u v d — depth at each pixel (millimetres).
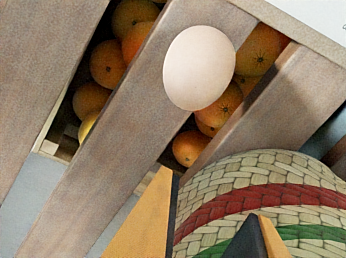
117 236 54
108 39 660
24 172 738
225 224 244
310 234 208
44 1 260
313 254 189
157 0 566
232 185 278
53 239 375
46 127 567
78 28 270
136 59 282
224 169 302
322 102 299
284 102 299
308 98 297
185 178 348
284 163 289
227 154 324
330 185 279
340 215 240
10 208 665
